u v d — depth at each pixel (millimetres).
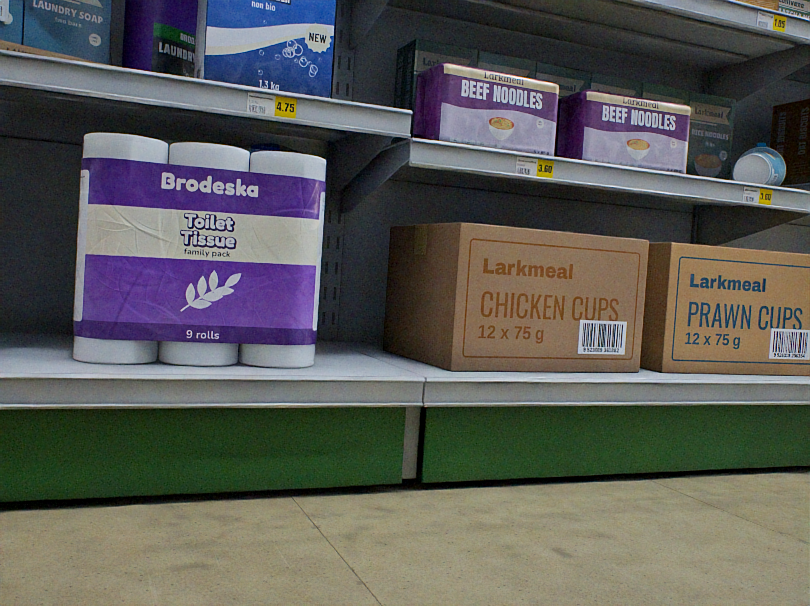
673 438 1307
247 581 781
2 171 1331
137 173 1020
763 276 1411
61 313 1378
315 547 887
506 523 1018
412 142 1199
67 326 1383
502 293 1210
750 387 1338
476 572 843
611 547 952
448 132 1255
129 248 1022
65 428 954
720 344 1388
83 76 1022
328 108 1147
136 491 989
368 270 1587
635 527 1037
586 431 1240
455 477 1158
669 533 1021
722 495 1227
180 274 1045
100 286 1017
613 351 1304
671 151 1429
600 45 1731
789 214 1642
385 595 768
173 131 1431
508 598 781
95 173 1015
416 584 800
